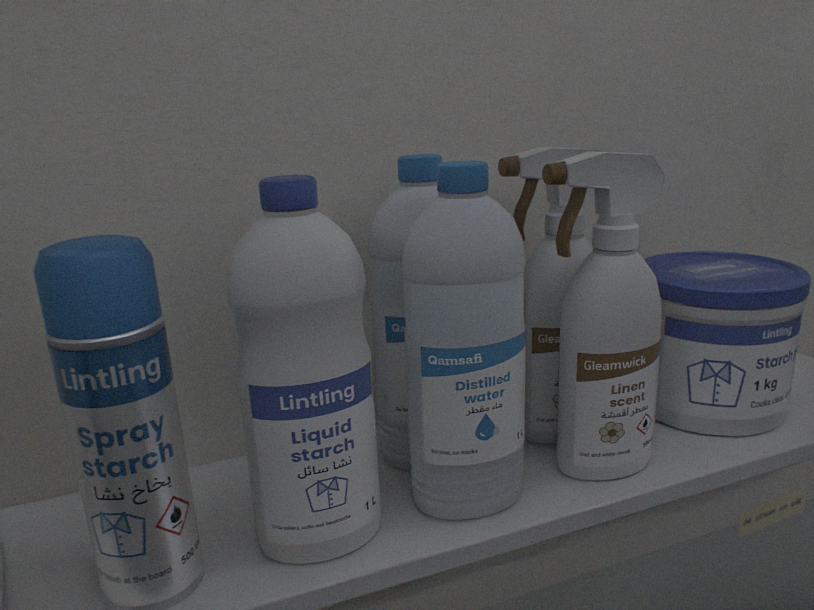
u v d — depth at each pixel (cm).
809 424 61.9
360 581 45.2
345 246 42.1
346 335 43.2
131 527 40.5
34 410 53.8
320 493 44.6
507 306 46.4
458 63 58.7
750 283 58.2
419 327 46.3
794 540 95.5
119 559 41.1
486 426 48.0
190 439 59.1
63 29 47.6
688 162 70.7
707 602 92.0
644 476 54.9
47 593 44.6
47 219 50.4
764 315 56.3
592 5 61.9
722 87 69.7
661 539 85.1
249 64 52.6
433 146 60.0
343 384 43.3
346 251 42.1
